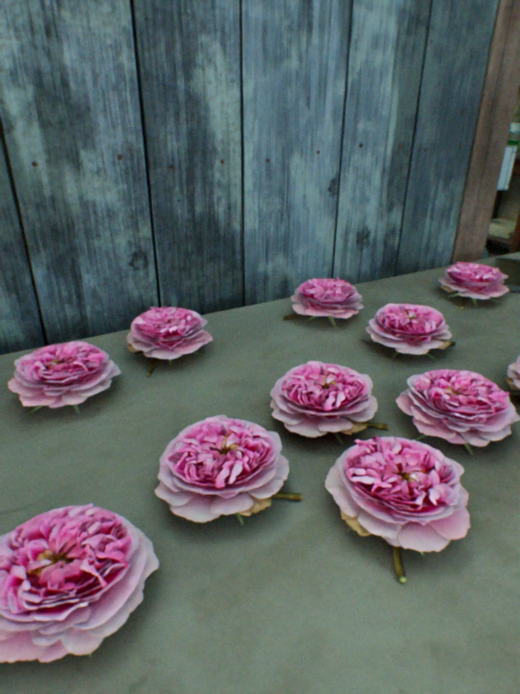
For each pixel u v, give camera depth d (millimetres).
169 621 293
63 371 466
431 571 325
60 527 300
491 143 939
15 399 500
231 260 779
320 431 426
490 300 748
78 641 263
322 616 296
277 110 716
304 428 429
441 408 435
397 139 838
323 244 851
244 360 576
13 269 634
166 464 373
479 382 449
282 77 700
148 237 701
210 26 630
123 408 487
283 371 554
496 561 332
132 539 298
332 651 278
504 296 763
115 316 725
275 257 815
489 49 858
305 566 327
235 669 269
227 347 605
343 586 314
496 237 3761
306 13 680
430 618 296
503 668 270
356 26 723
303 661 273
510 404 445
